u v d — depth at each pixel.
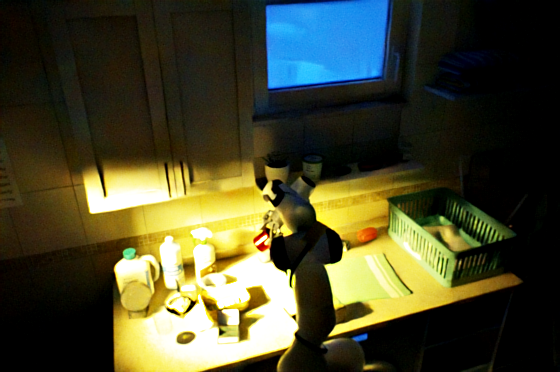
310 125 2.037
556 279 2.577
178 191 1.639
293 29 1.927
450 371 2.191
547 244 2.256
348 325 1.766
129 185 1.579
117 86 1.427
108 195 1.571
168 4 1.364
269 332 1.743
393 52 2.078
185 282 2.024
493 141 2.427
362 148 2.179
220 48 1.476
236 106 1.578
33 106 1.645
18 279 1.913
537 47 2.250
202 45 1.454
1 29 1.514
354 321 1.785
